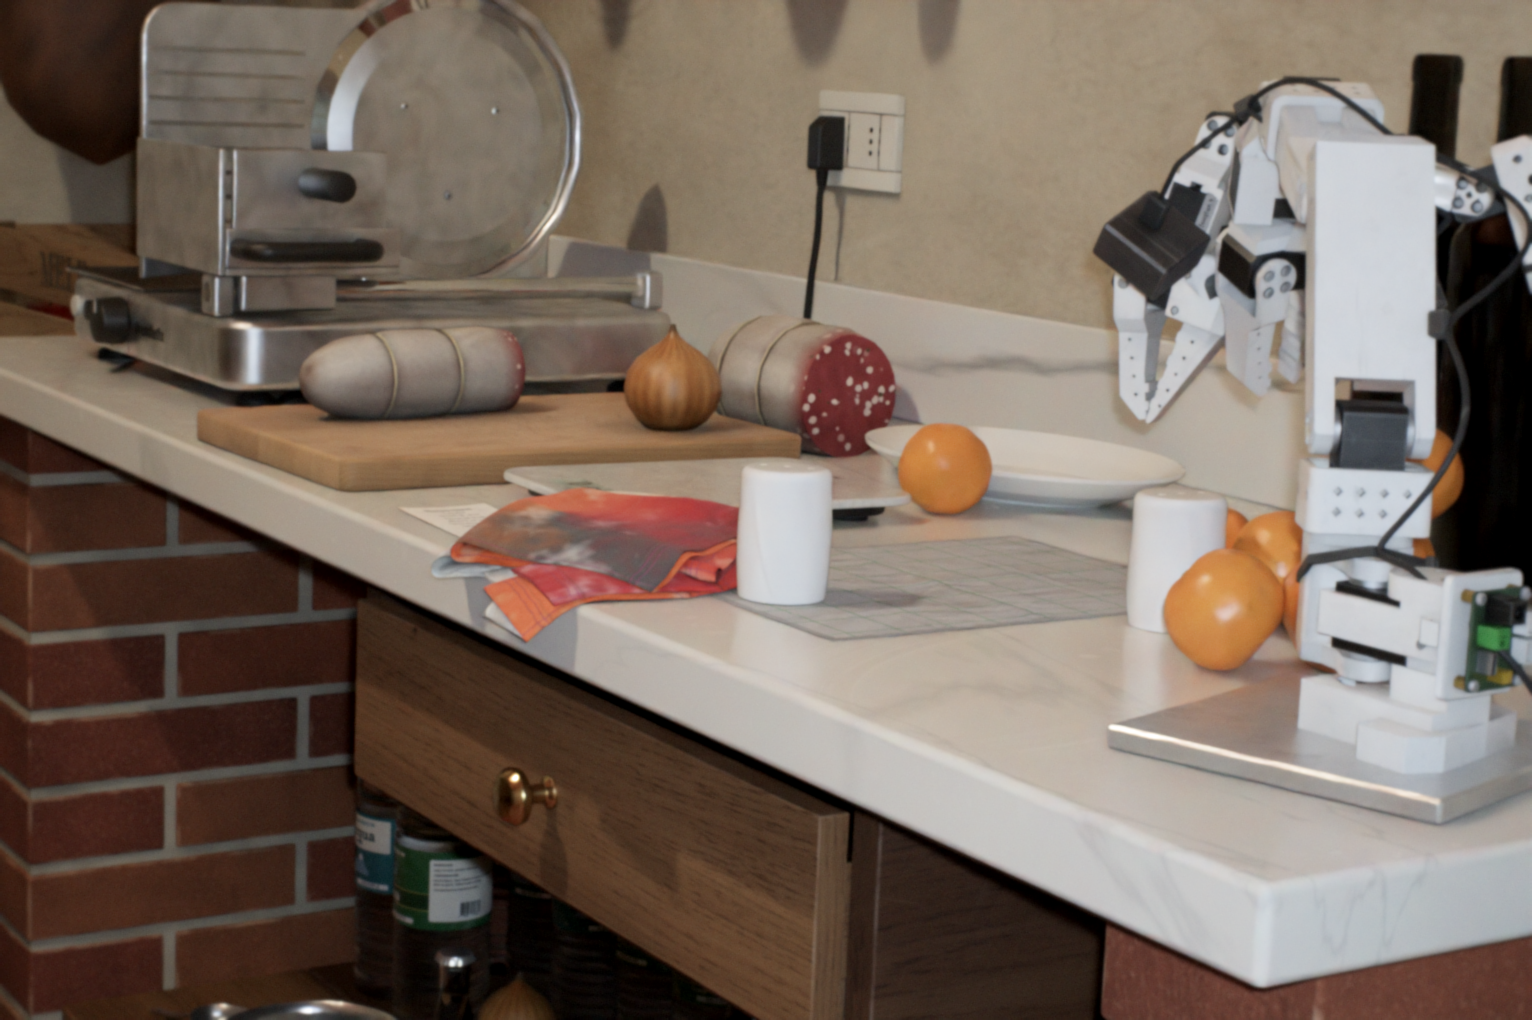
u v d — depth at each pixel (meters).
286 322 2.086
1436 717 1.107
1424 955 1.025
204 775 2.530
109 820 2.485
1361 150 1.189
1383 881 1.004
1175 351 1.460
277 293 2.106
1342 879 0.994
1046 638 1.380
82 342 2.489
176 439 1.926
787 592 1.426
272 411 1.928
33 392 2.195
